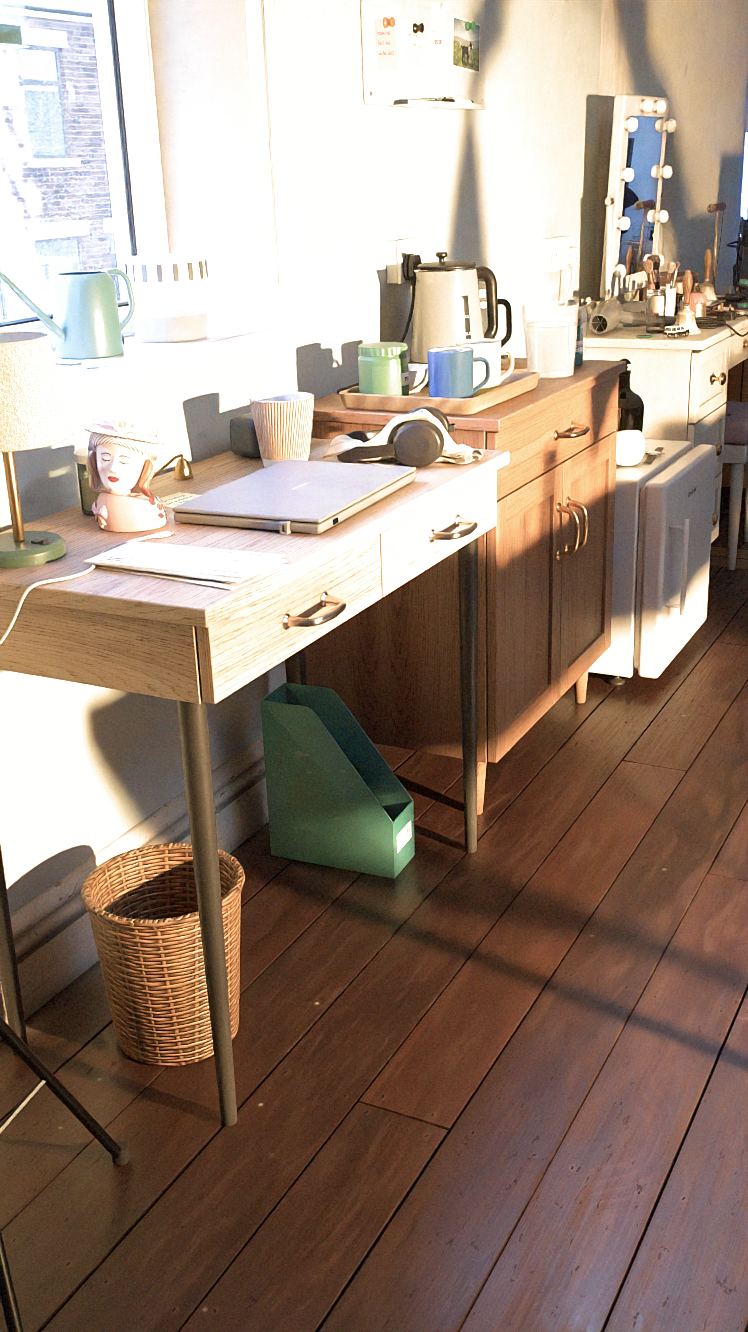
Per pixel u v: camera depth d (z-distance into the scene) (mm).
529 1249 1555
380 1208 1625
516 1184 1654
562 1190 1642
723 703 3077
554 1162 1689
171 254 2301
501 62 3144
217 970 1682
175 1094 1839
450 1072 1862
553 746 2884
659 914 2231
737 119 5217
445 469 2085
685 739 2895
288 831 2433
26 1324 1478
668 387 3424
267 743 2384
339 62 2489
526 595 2544
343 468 2009
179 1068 1892
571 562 2761
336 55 2476
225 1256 1562
